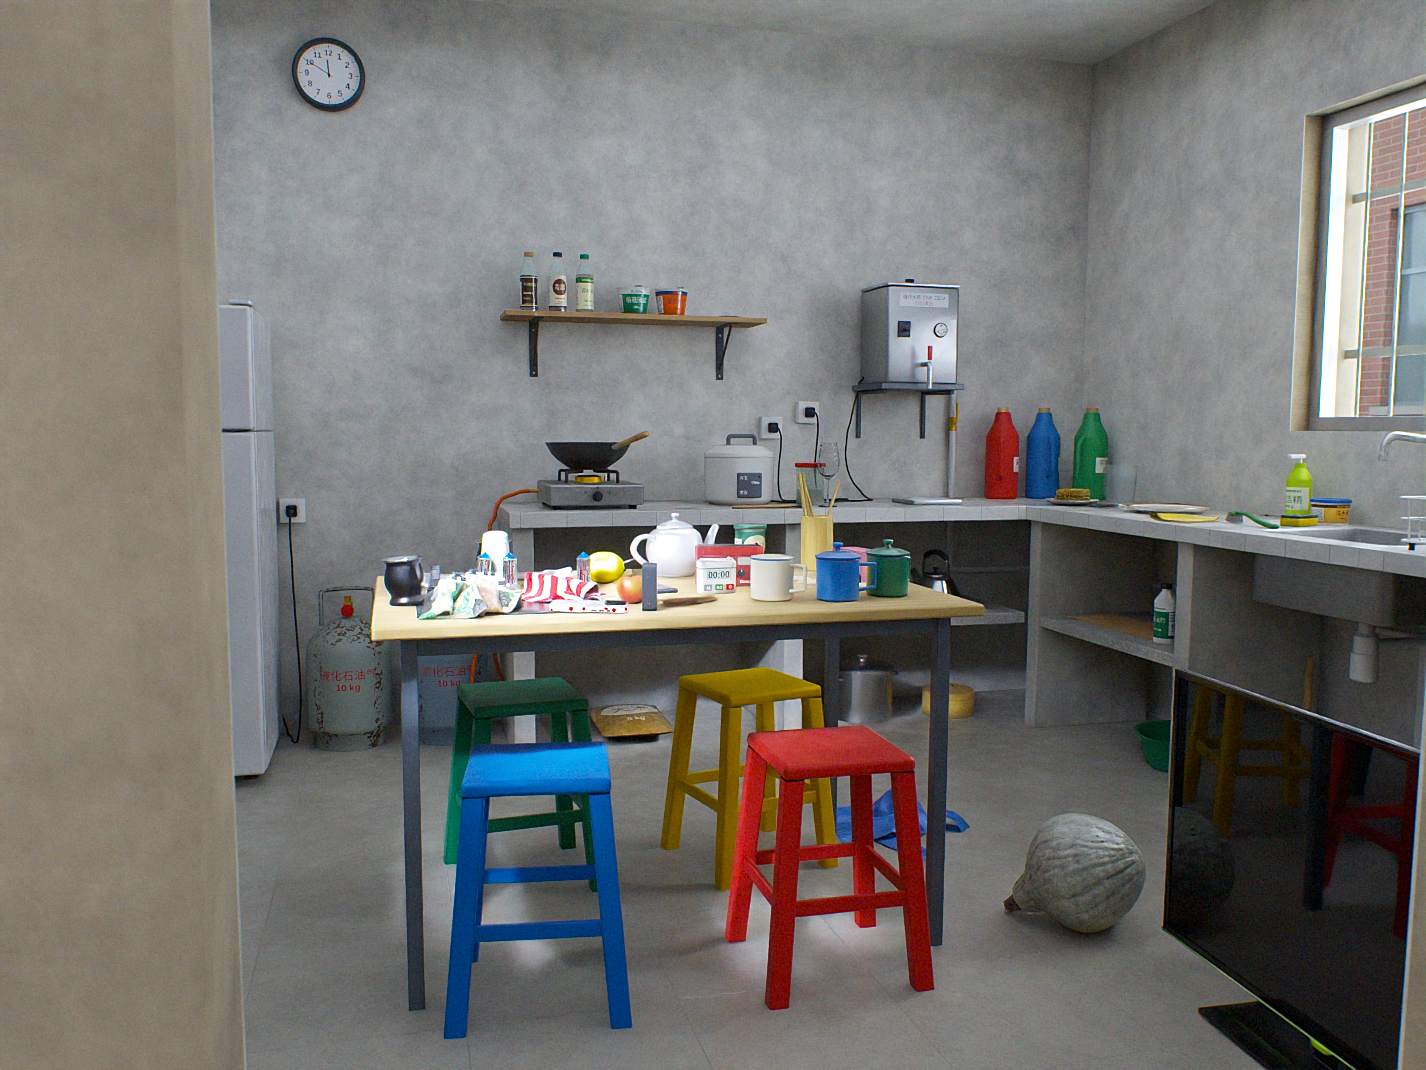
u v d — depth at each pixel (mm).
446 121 4096
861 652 4717
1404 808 1787
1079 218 4802
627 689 4467
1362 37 3425
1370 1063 1860
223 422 3385
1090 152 4785
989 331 4739
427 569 4222
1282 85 3741
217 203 3922
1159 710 4424
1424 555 2591
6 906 555
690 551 2748
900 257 4605
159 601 561
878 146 4537
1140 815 3302
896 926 2555
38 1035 564
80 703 555
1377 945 1844
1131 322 4545
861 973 2332
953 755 3908
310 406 4062
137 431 551
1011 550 4859
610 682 4446
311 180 3995
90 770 559
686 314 4393
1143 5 4081
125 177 540
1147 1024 2132
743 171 4402
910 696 4774
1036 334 4798
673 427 4420
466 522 4244
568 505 3866
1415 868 948
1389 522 3374
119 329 545
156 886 572
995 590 4856
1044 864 2478
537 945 2450
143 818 568
